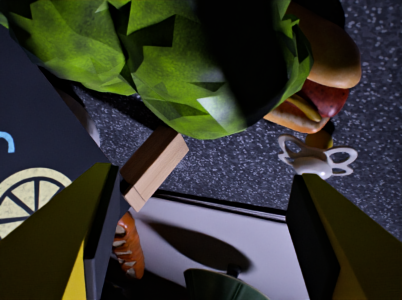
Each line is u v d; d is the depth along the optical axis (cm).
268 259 48.7
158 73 8.7
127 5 8.1
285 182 35.5
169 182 43.5
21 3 8.9
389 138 26.9
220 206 42.6
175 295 80.1
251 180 37.2
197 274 50.1
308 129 22.3
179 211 46.7
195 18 8.0
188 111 9.8
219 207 42.8
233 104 9.7
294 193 10.6
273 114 22.2
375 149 28.2
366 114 25.9
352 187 32.6
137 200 32.6
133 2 7.9
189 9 7.8
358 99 25.2
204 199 43.6
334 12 21.1
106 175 9.9
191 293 50.9
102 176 9.9
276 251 46.0
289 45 9.4
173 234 53.4
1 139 23.4
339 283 8.0
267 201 39.2
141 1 7.9
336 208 9.3
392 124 25.8
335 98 20.4
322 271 8.4
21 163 24.9
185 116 10.0
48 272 6.9
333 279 8.1
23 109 23.8
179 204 45.2
